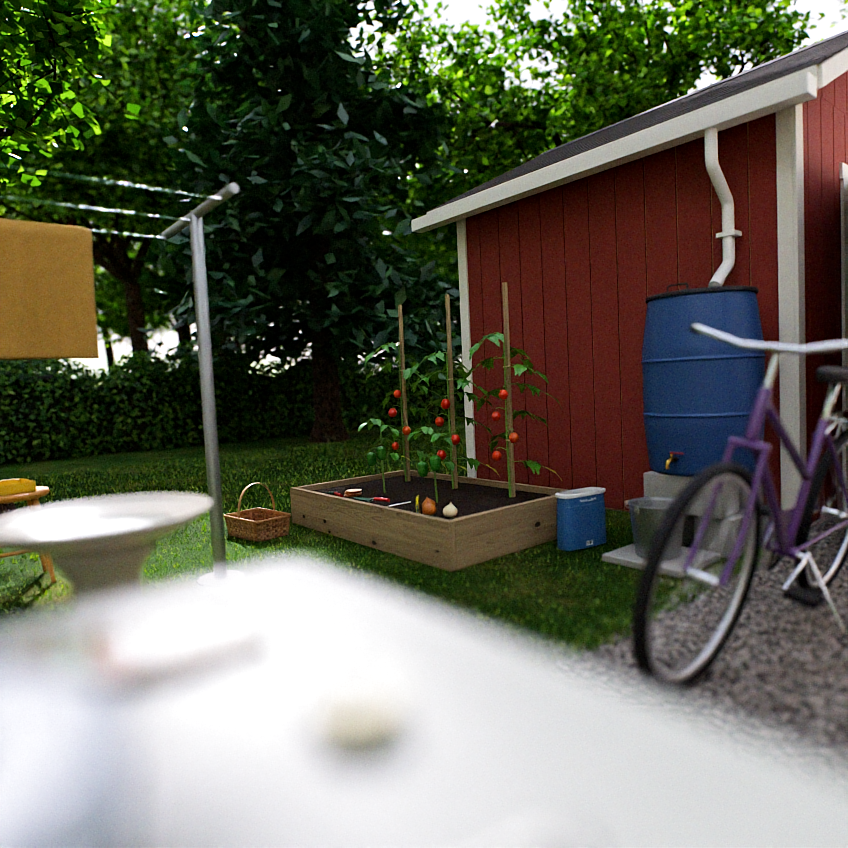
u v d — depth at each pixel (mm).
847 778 276
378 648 440
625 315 3880
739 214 3304
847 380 2007
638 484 3901
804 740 1467
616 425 3991
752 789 273
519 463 4667
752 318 2907
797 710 1597
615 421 3995
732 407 2874
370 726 317
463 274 4951
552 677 385
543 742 316
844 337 3562
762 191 3206
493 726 333
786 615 2212
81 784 216
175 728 346
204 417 2899
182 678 407
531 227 4404
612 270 3926
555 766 296
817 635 2035
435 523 2972
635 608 1484
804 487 2064
